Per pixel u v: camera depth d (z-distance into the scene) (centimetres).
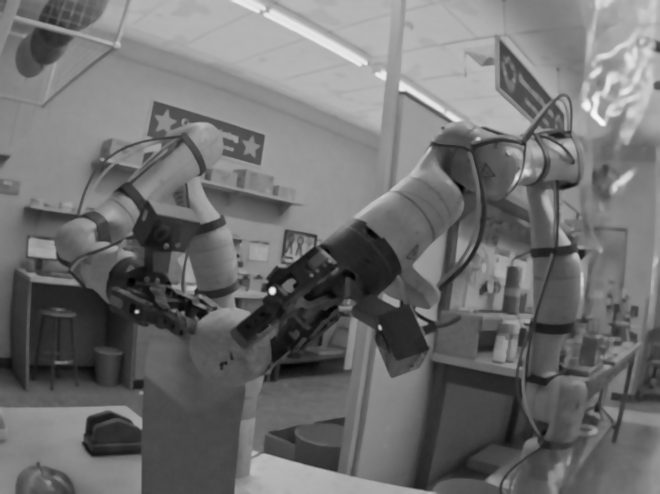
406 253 46.8
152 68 440.5
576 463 254.8
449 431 246.9
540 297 72.5
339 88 524.1
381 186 194.2
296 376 536.2
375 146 694.7
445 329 219.8
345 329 637.4
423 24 349.5
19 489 39.0
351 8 340.6
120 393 367.6
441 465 245.5
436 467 241.5
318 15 358.2
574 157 69.3
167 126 459.9
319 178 618.6
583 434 306.8
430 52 399.2
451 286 224.4
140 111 437.5
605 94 397.9
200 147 86.4
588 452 274.0
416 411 219.4
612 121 460.1
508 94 285.5
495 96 472.2
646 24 256.4
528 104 312.5
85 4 168.4
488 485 181.6
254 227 550.5
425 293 47.6
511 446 292.7
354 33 384.0
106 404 332.7
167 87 455.6
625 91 377.3
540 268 76.1
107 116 413.0
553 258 73.2
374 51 415.5
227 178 489.8
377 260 45.4
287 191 549.2
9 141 345.9
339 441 232.7
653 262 492.3
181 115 470.0
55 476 42.4
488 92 466.6
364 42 399.4
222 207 517.5
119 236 74.6
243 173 506.3
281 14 350.9
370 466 197.2
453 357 213.0
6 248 353.1
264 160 553.5
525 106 308.0
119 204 73.9
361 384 191.6
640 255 501.3
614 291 1113.5
